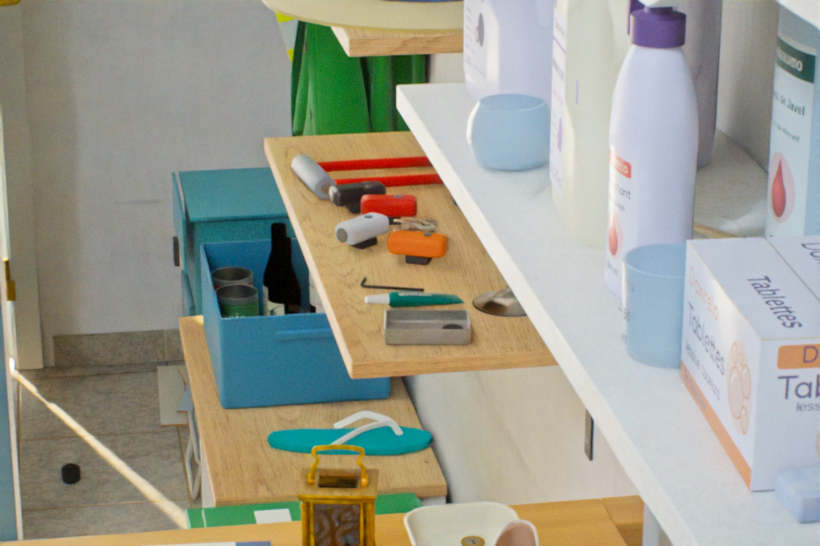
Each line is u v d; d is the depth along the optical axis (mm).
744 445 1134
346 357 2169
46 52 4529
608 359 1305
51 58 4535
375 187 2589
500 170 1680
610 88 1499
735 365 1146
